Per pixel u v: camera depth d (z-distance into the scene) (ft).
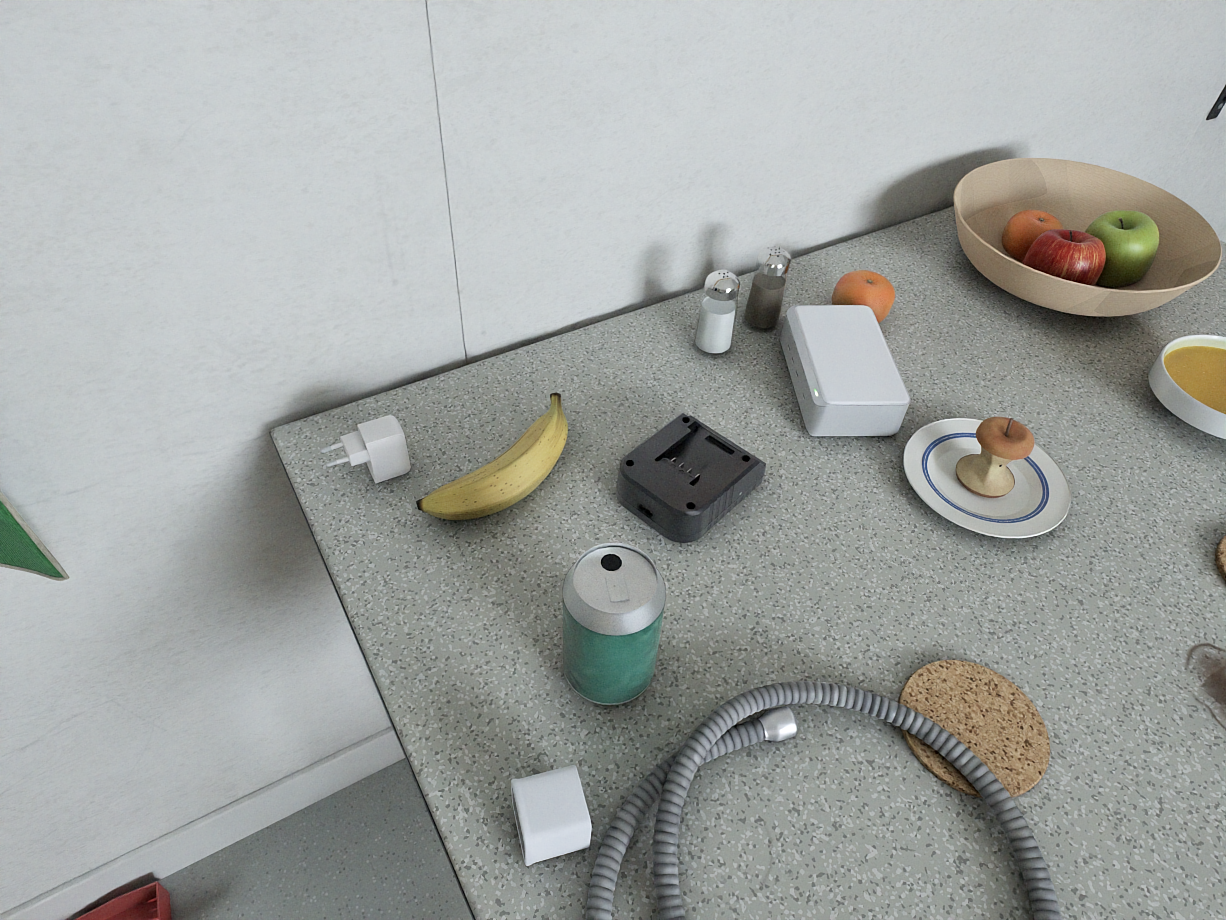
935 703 1.963
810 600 2.170
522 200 2.516
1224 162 4.656
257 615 3.125
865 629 2.116
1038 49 3.253
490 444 2.515
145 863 3.758
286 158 2.090
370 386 2.687
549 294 2.812
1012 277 2.889
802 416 2.640
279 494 2.792
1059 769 1.886
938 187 3.506
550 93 2.334
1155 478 2.505
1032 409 2.695
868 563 2.257
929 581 2.223
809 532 2.323
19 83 1.729
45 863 3.462
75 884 3.608
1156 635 2.133
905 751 1.901
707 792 1.823
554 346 2.837
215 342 2.318
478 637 2.065
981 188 3.295
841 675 2.026
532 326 2.868
